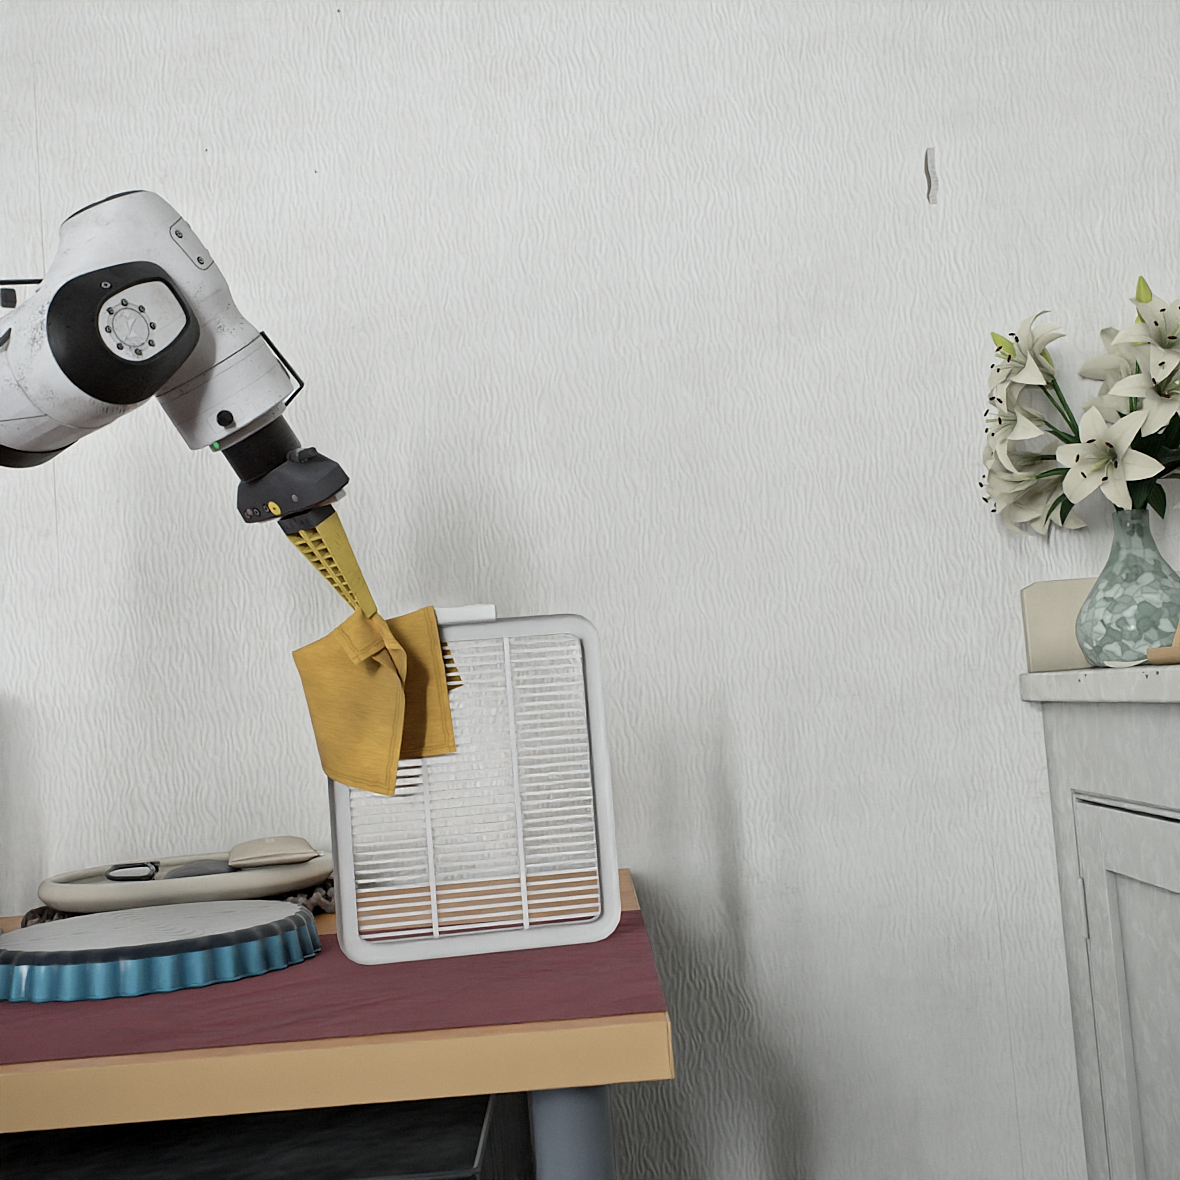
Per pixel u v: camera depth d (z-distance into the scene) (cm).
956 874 173.7
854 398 177.7
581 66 180.4
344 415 176.9
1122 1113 157.9
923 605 176.0
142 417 176.6
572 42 180.6
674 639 175.4
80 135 179.1
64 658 174.4
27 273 177.7
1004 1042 172.3
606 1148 94.2
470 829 173.5
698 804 174.0
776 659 175.3
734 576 176.0
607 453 176.9
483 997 100.9
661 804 173.9
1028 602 174.6
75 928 125.2
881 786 174.4
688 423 177.3
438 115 179.7
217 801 173.4
